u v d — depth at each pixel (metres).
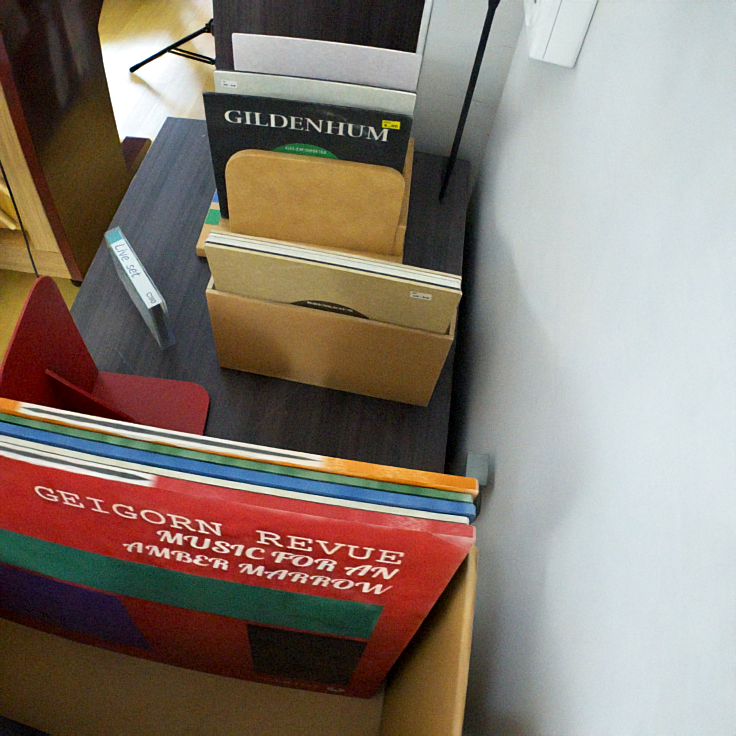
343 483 0.232
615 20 0.322
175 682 0.460
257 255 0.447
